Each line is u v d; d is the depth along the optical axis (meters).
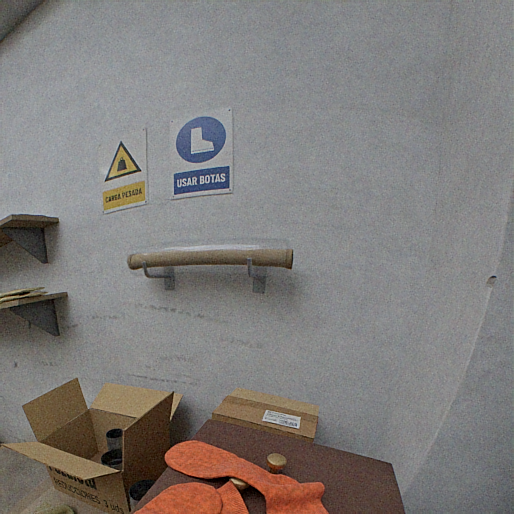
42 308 1.059
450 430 0.397
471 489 0.421
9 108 0.527
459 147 0.201
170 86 0.401
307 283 0.661
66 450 1.056
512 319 0.237
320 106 0.327
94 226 0.806
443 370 0.409
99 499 0.911
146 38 0.289
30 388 1.543
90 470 0.706
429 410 0.459
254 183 0.544
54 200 0.783
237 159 0.513
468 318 0.312
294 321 0.744
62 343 1.216
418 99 0.206
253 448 0.460
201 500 0.344
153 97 0.437
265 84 0.331
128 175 0.644
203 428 0.517
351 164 0.403
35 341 1.292
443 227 0.351
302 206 0.535
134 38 0.292
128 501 0.843
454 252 0.328
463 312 0.327
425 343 0.499
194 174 0.582
